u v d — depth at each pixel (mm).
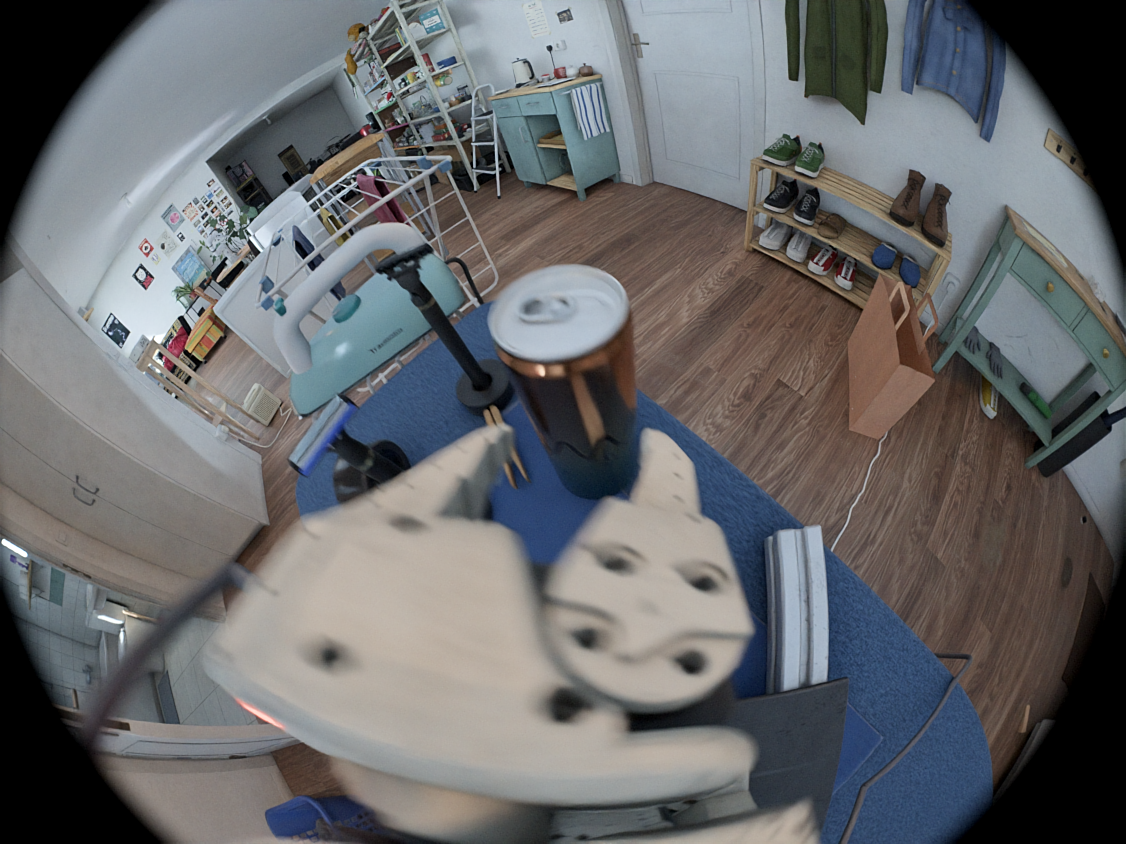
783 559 158
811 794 73
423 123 2896
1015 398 563
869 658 127
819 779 77
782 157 999
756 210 1290
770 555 177
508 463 257
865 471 888
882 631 133
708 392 1201
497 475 99
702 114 1377
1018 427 627
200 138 1715
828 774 77
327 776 690
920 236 689
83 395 455
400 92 2168
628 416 165
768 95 943
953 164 463
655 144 1809
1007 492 568
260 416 1758
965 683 344
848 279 1144
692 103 1356
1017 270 355
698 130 1491
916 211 671
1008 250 359
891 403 768
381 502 63
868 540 782
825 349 1151
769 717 111
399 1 1181
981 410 764
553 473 254
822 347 1159
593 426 151
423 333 398
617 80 1446
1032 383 527
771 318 1290
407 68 2115
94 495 516
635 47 1232
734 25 767
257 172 4082
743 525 203
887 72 421
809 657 127
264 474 1622
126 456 645
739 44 850
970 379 842
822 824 56
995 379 640
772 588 167
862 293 1161
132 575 684
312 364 347
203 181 2463
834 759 81
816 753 88
